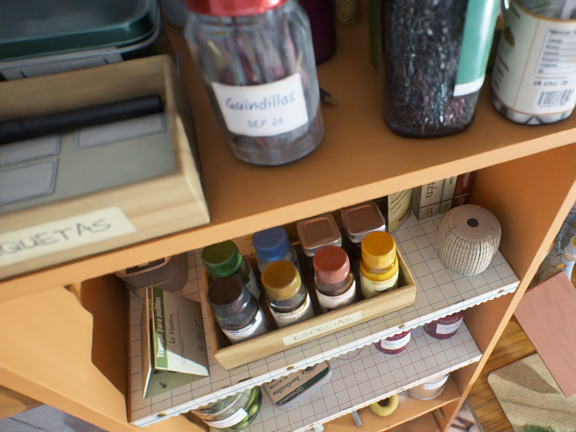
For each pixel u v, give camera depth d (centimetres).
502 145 30.4
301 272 48.8
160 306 43.4
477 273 51.2
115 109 29.4
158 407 42.1
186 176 22.4
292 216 27.3
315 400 66.8
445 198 56.2
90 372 37.5
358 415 89.1
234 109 24.4
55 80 28.1
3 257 21.8
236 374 44.3
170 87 27.2
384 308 47.3
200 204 24.1
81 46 28.3
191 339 44.6
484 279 52.1
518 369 98.7
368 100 33.7
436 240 55.8
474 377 82.1
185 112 28.7
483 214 49.4
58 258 23.2
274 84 23.4
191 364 42.6
